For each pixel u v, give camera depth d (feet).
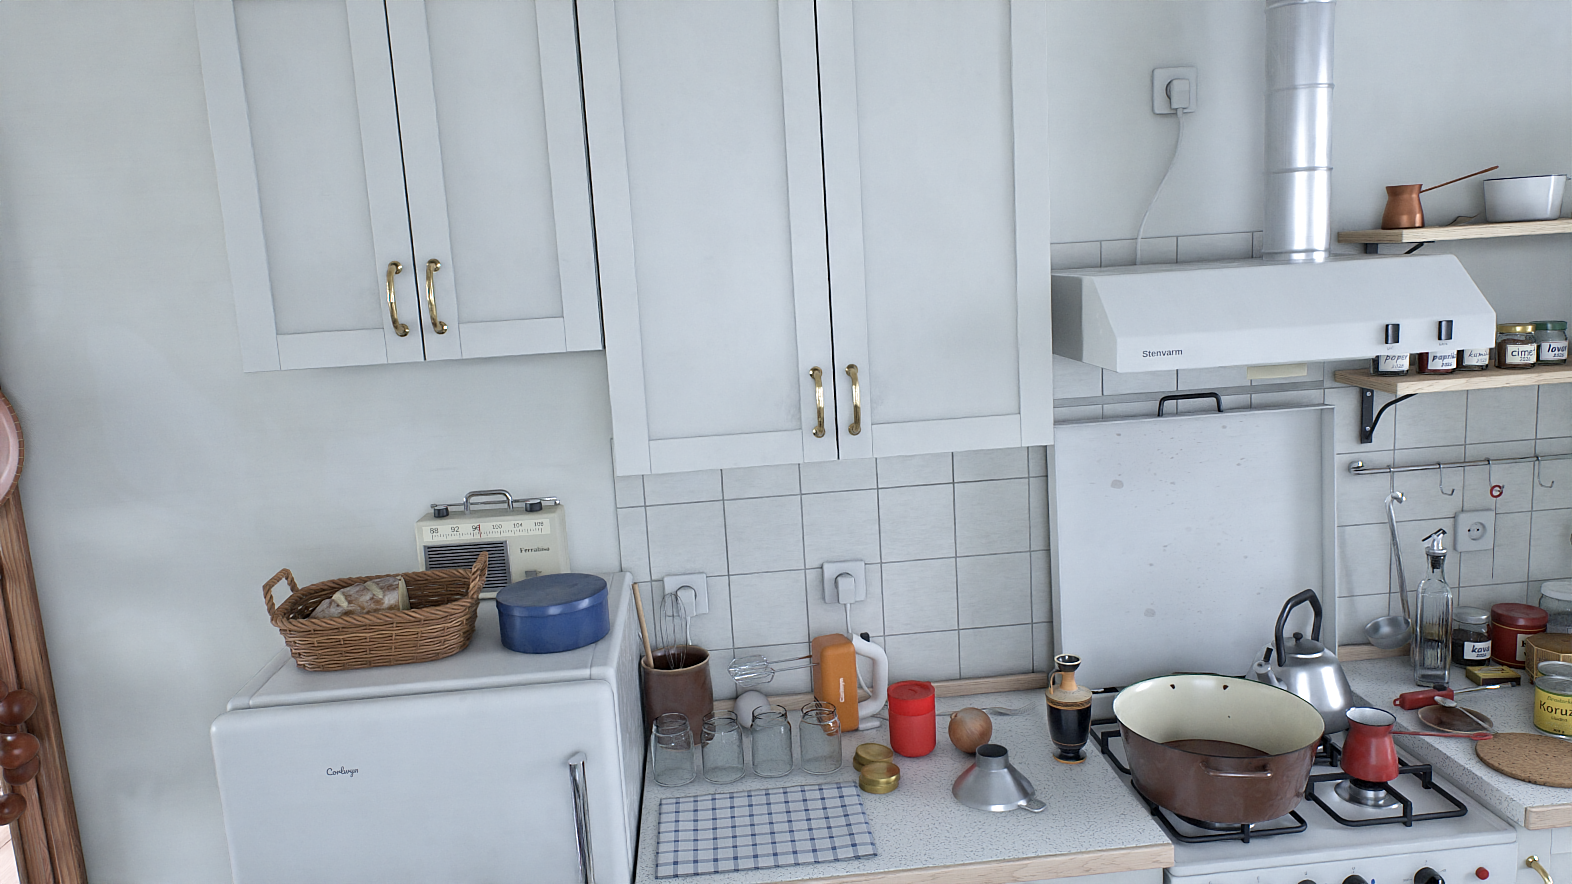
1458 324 5.569
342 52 5.396
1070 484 6.990
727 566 7.053
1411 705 6.627
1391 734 5.936
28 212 6.389
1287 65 6.257
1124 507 7.034
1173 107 6.717
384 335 5.602
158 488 6.696
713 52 5.536
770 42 5.550
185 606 6.822
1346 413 7.221
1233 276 5.725
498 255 5.608
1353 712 6.074
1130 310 5.561
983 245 5.799
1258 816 5.522
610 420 6.852
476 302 5.636
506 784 5.066
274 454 6.720
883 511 7.074
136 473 6.672
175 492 6.708
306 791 4.995
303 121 5.432
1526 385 6.568
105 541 6.721
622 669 5.660
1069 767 6.194
